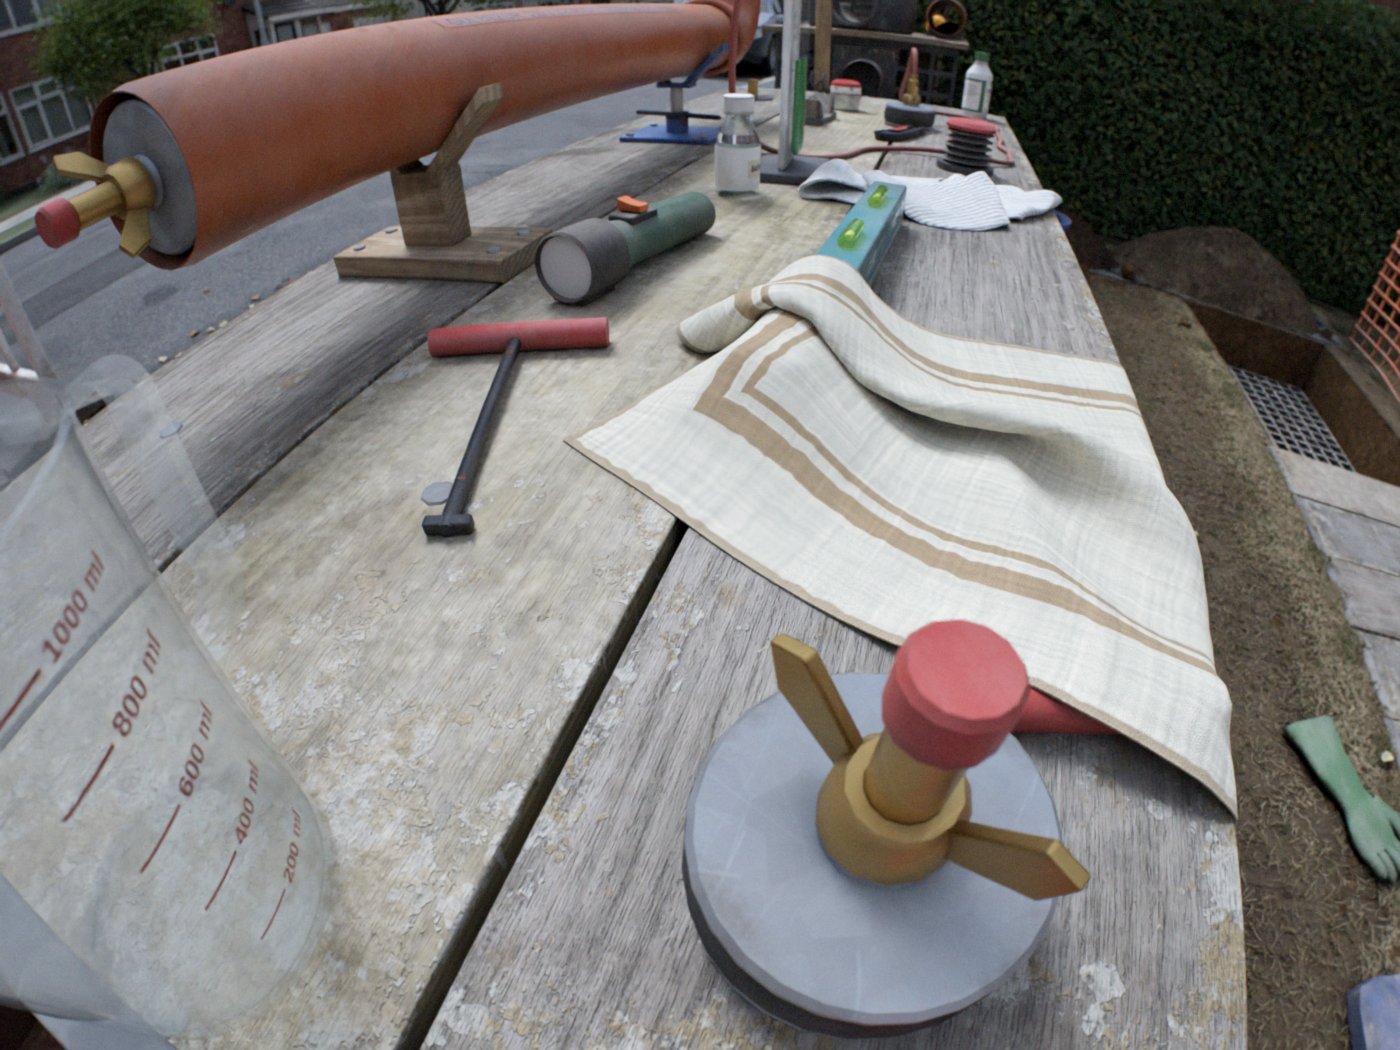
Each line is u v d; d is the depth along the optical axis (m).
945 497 0.287
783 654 0.140
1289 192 2.179
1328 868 0.701
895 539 0.271
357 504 0.293
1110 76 2.202
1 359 2.179
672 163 0.773
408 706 0.215
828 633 0.238
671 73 0.756
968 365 0.381
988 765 0.156
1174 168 2.370
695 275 0.481
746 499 0.283
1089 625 0.219
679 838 0.184
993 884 0.134
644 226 0.462
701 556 0.267
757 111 1.135
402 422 0.342
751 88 1.268
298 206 0.341
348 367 0.392
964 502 0.283
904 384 0.315
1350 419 1.869
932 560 0.262
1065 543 0.264
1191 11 1.902
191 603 0.247
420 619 0.243
